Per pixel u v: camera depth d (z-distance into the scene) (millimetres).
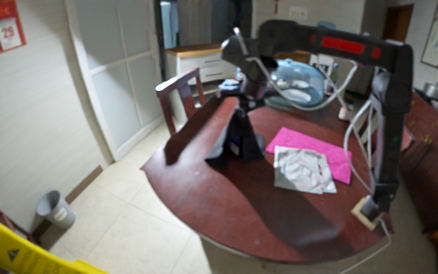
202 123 811
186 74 949
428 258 702
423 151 1085
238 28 4560
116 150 1631
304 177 534
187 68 1707
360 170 553
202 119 841
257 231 400
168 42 5338
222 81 2335
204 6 2462
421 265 685
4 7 432
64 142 1111
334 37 235
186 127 784
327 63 2013
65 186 1154
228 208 456
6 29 491
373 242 333
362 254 889
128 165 1640
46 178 977
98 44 1153
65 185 1154
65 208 986
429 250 746
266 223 417
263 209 452
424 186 992
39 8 627
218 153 585
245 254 359
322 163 582
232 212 446
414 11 1392
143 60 1720
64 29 860
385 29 2289
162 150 652
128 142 1782
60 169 1099
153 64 1890
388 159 284
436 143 931
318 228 393
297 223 411
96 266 839
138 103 1827
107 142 1511
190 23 2347
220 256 988
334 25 1974
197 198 482
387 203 315
